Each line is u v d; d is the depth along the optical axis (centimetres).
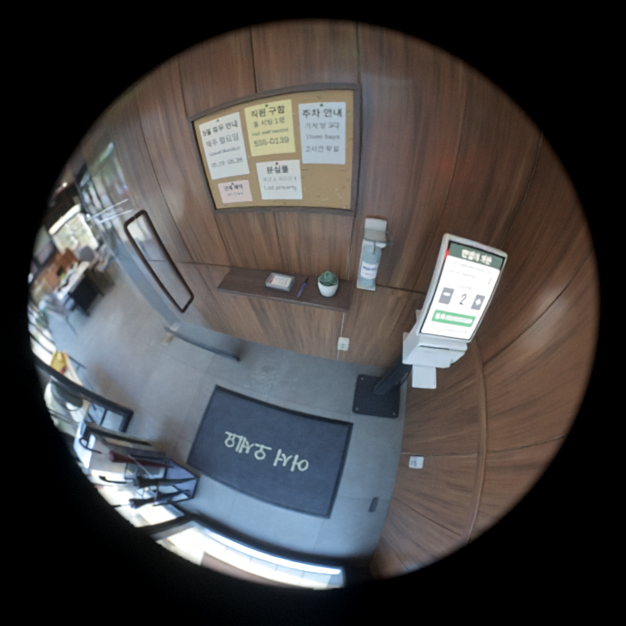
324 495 93.6
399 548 41.3
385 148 44.4
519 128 19.5
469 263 43.9
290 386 150.3
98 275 292.0
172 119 40.8
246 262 97.5
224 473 101.8
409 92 28.2
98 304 225.2
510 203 39.9
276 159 52.9
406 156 44.3
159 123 41.1
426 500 53.0
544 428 18.8
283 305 119.3
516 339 42.0
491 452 34.8
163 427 119.7
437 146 38.3
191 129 43.2
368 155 47.7
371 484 96.7
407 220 61.0
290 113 39.9
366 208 62.1
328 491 95.6
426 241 64.7
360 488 95.5
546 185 22.9
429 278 77.1
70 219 246.5
